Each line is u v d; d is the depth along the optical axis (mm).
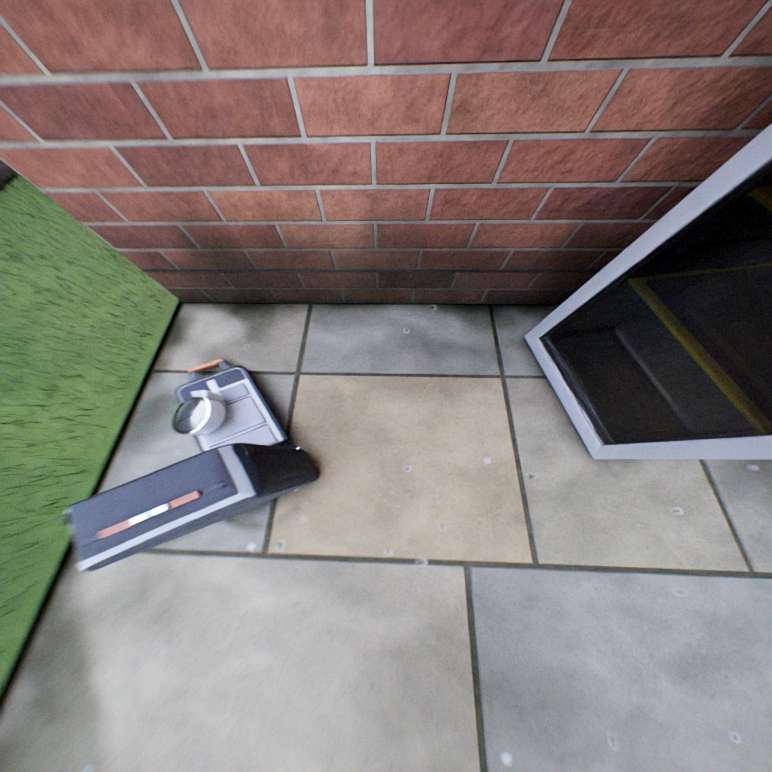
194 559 556
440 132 395
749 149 291
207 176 466
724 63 320
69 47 321
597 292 507
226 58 327
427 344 765
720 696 453
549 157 424
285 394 710
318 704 461
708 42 305
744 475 598
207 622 512
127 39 314
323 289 772
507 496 592
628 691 458
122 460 647
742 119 371
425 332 783
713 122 375
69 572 552
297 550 558
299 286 762
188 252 644
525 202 498
